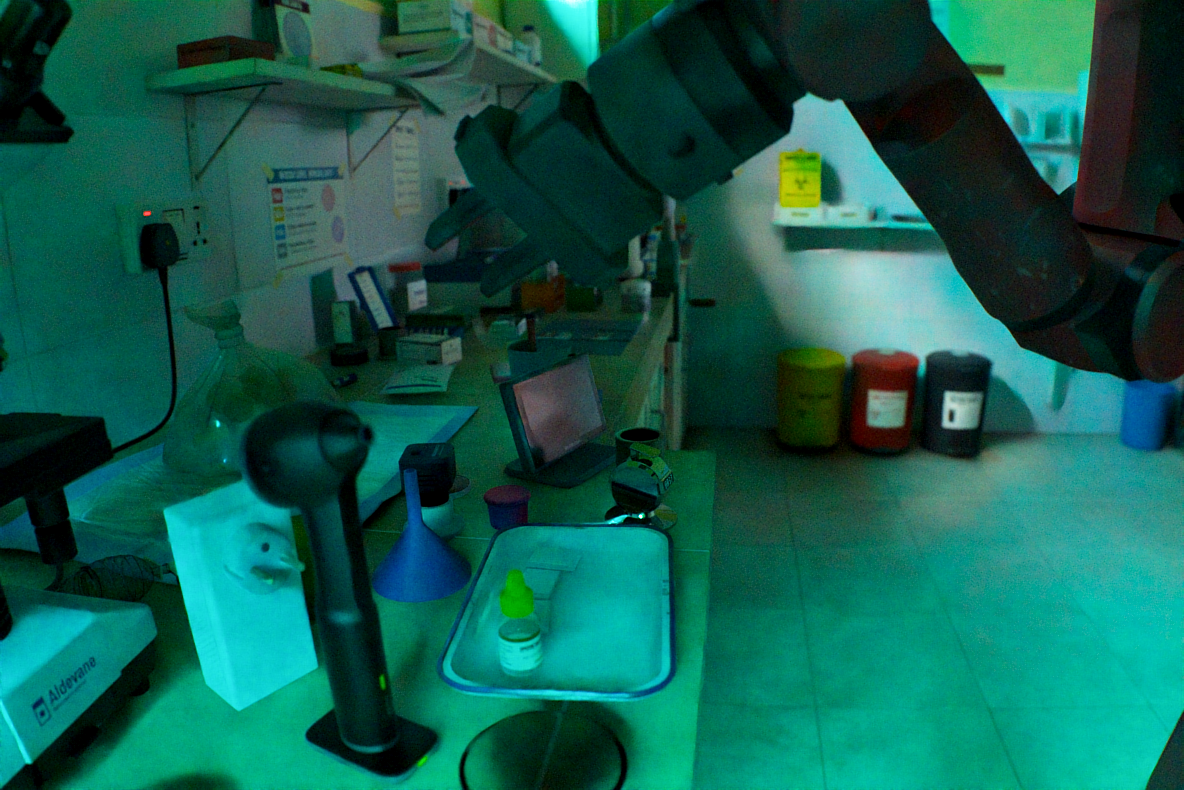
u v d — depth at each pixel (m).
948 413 3.079
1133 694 1.583
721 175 0.393
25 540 0.594
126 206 0.839
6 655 0.332
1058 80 2.960
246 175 1.108
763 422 3.567
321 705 0.420
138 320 0.894
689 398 3.597
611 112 0.365
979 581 2.153
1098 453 3.066
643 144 0.366
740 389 3.545
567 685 0.437
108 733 0.383
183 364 0.983
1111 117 0.409
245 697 0.412
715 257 3.409
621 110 0.363
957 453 3.043
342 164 1.403
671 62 0.348
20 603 0.380
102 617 0.381
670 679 0.417
